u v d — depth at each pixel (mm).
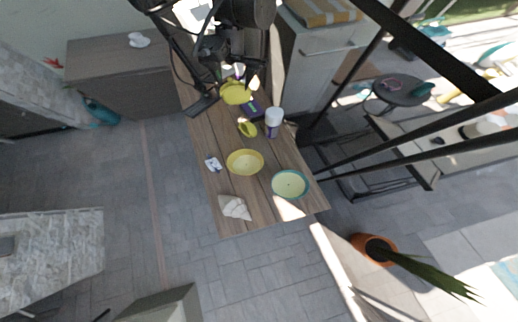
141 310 881
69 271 925
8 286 710
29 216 858
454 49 2027
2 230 756
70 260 947
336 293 1045
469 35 2144
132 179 1358
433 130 284
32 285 780
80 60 1100
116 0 1093
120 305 1024
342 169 1392
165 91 1324
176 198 1293
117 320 849
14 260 753
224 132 639
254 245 1157
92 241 1099
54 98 1343
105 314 987
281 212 517
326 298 1035
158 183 1344
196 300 999
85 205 1274
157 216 1239
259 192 543
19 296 724
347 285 1060
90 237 1096
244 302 1028
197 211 1253
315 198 534
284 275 1085
